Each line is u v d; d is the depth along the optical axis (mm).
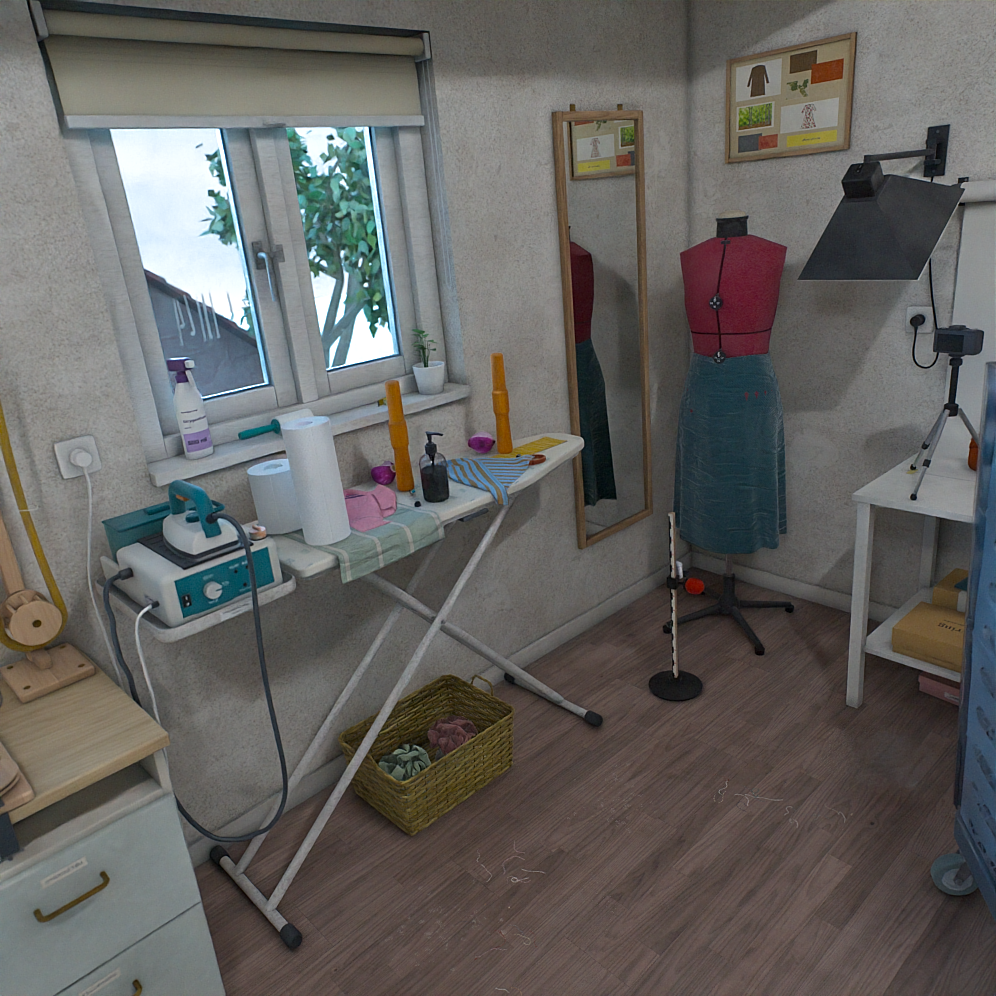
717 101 2978
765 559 3402
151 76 1838
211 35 1871
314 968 1906
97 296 1808
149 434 2023
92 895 1498
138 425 2001
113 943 1583
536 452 2449
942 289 2625
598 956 1867
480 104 2413
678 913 1956
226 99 1956
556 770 2467
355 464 2350
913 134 2559
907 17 2484
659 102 2949
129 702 1652
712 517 2935
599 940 1905
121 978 1609
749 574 3468
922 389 2756
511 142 2519
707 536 2977
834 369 2952
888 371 2819
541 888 2059
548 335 2789
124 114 1815
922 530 2896
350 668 2478
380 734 2499
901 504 2311
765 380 2759
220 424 2144
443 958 1898
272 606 2253
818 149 2758
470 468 2338
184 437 2013
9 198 1667
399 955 1916
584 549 3145
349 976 1878
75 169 1811
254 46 1958
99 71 1768
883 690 2703
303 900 2093
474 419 2630
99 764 1470
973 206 2473
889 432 2877
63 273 1755
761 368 2752
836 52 2643
